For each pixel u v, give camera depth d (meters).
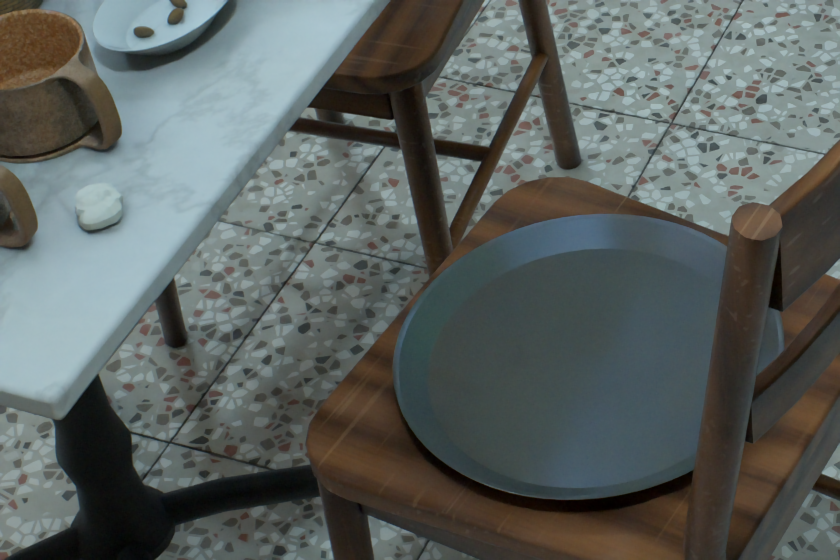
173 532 2.125
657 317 1.786
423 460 1.682
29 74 1.580
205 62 1.603
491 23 2.857
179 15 1.625
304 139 2.692
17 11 1.550
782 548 2.172
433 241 2.195
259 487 2.160
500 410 1.715
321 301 2.471
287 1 1.657
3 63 1.566
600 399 1.719
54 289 1.425
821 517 2.199
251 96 1.570
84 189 1.471
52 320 1.402
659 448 1.677
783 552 2.168
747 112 2.694
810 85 2.729
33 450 2.316
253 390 2.369
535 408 1.715
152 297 1.435
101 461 2.017
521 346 1.767
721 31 2.821
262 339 2.428
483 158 2.345
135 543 2.086
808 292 1.805
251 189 2.624
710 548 1.541
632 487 1.630
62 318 1.403
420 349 1.761
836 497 1.972
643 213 1.888
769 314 1.764
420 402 1.716
